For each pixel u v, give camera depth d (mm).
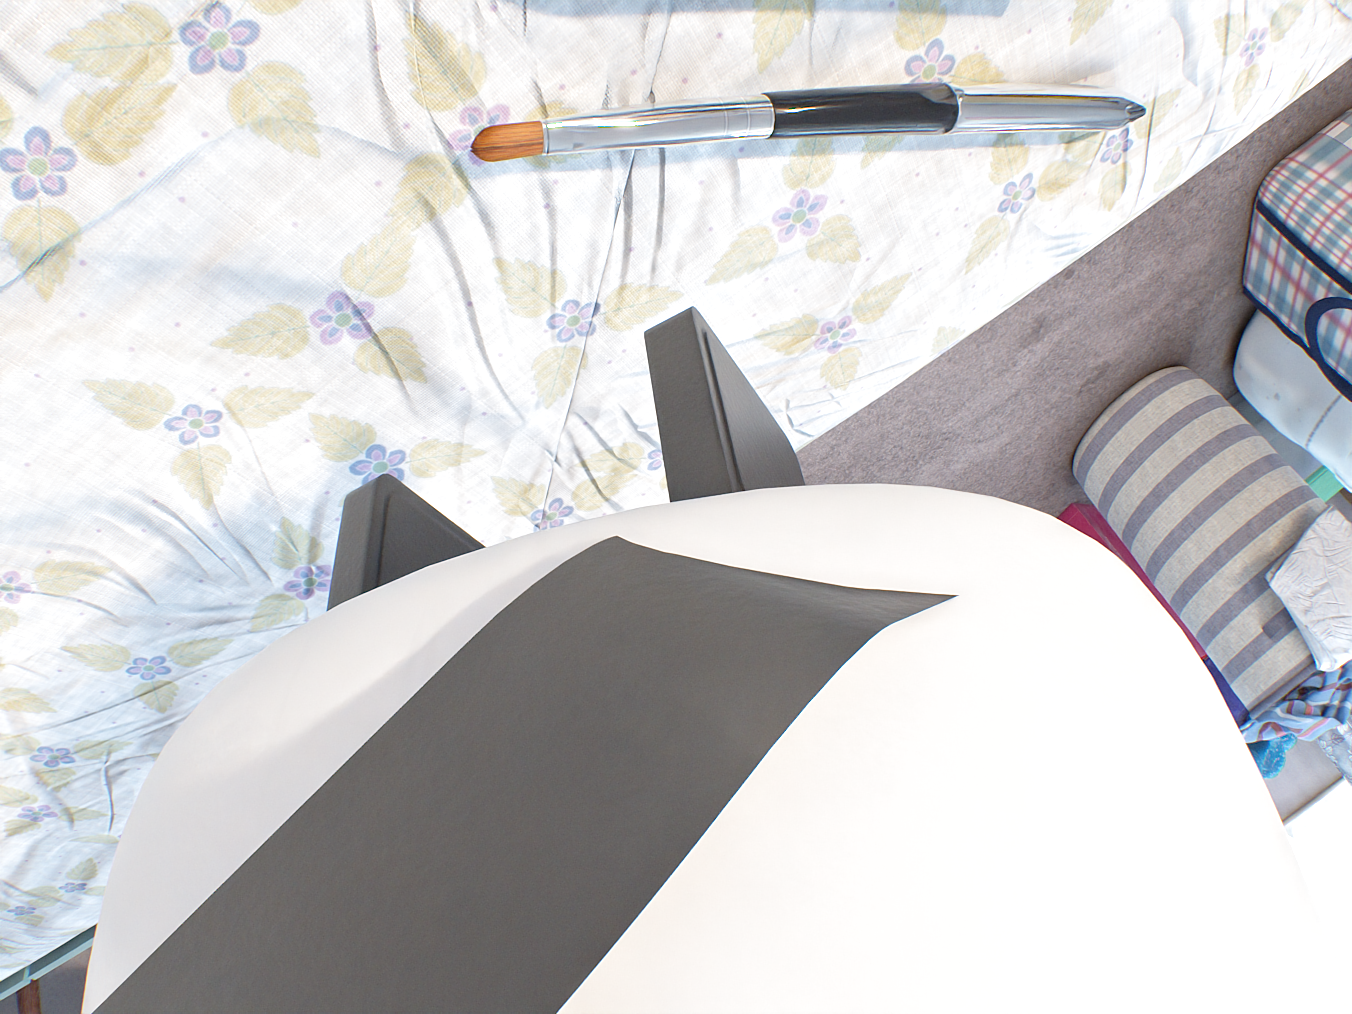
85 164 96
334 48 100
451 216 128
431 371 150
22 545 138
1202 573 1372
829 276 170
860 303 180
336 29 99
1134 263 1224
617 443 188
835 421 218
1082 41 144
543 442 176
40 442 127
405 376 149
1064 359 1357
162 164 102
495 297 143
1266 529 1293
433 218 126
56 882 236
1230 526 1334
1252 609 1284
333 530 171
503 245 136
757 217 152
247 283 121
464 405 160
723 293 163
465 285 139
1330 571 1169
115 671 173
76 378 119
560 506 196
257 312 126
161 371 126
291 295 126
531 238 137
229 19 92
